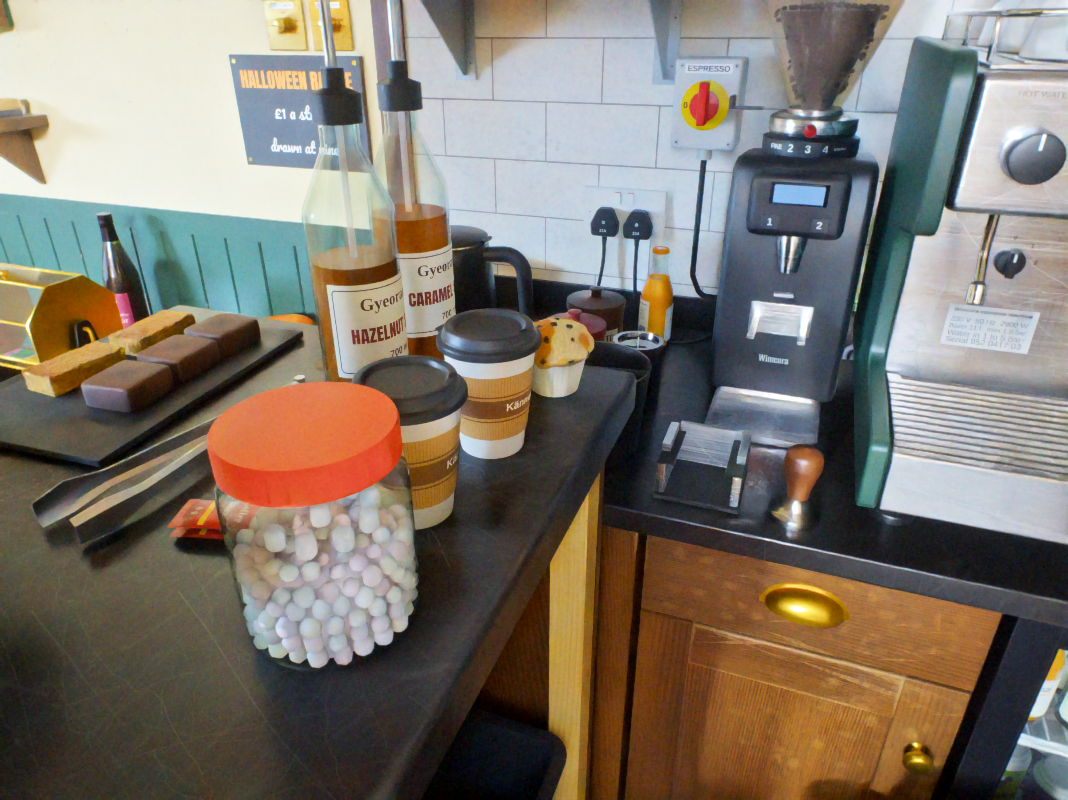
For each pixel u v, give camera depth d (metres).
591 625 0.926
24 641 0.447
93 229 1.816
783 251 0.967
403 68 0.653
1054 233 0.790
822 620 0.867
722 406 1.084
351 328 0.632
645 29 1.182
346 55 1.378
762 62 1.143
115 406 0.684
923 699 0.893
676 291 1.351
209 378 0.751
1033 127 0.621
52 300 1.331
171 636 0.450
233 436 0.392
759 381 1.106
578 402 0.718
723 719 1.035
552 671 0.937
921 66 0.855
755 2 1.112
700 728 1.059
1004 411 0.812
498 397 0.592
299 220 1.583
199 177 1.629
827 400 1.083
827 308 1.025
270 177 1.562
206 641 0.446
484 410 0.598
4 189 1.866
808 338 1.052
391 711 0.400
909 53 1.071
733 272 1.050
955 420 0.798
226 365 0.779
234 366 0.776
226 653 0.437
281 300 1.699
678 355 1.258
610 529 0.919
